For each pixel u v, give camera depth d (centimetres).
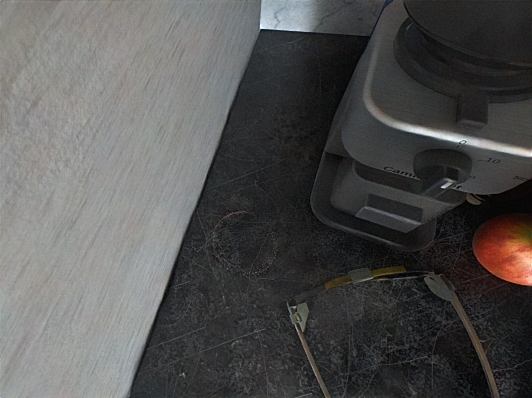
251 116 46.7
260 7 53.2
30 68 11.4
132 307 28.0
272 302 33.7
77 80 14.0
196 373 32.1
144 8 17.9
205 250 38.2
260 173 41.7
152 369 33.2
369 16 46.6
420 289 31.3
